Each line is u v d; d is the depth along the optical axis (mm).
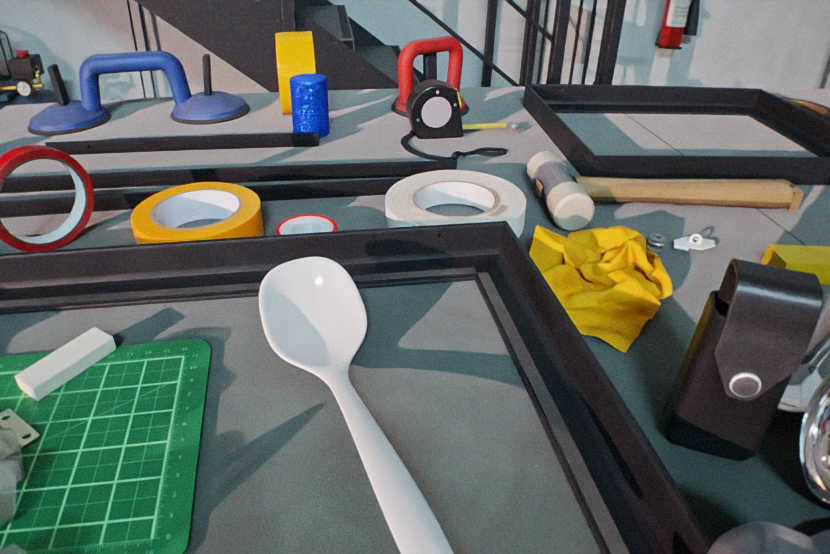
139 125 820
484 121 829
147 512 291
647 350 403
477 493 305
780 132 806
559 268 448
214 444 333
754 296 263
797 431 336
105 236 543
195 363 388
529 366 381
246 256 474
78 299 445
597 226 560
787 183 588
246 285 462
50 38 2616
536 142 757
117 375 377
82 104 822
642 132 798
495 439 337
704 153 733
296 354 386
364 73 1978
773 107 859
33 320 431
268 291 405
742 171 640
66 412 348
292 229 524
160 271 471
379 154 718
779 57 3001
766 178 645
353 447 332
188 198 556
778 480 306
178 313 440
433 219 516
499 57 2879
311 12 2433
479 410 356
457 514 294
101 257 457
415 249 492
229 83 2819
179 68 820
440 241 491
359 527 288
